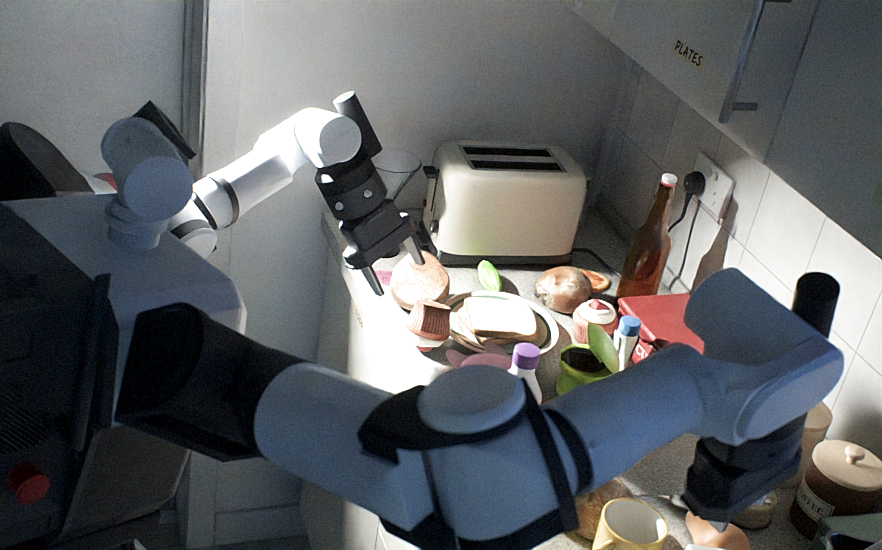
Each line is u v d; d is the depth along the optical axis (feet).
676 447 5.307
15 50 6.474
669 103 6.609
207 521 8.140
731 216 6.055
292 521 8.417
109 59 6.667
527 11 6.771
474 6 6.644
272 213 6.976
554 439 2.502
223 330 3.061
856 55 3.682
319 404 2.776
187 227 4.697
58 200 3.743
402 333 5.808
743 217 5.952
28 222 3.536
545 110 7.191
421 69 6.759
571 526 2.632
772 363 2.706
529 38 6.874
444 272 5.976
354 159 5.173
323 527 7.467
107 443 3.416
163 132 3.456
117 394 3.287
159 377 2.957
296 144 5.247
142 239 3.552
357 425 2.664
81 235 3.551
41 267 3.292
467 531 2.614
